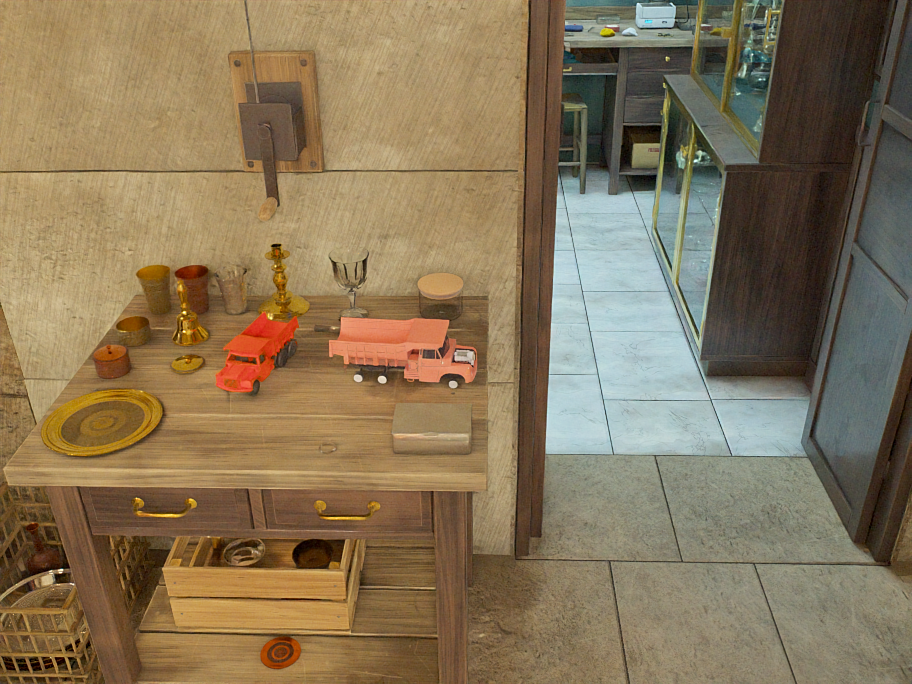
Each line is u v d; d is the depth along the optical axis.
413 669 1.954
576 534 2.662
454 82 1.913
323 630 2.040
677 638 2.318
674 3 5.060
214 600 1.998
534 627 2.356
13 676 2.246
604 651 2.285
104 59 1.916
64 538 1.716
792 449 3.004
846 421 2.669
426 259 2.120
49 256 2.155
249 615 2.014
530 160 1.994
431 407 1.642
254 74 1.840
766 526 2.679
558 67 1.960
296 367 1.866
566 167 5.496
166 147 2.009
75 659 2.272
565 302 3.950
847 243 2.634
